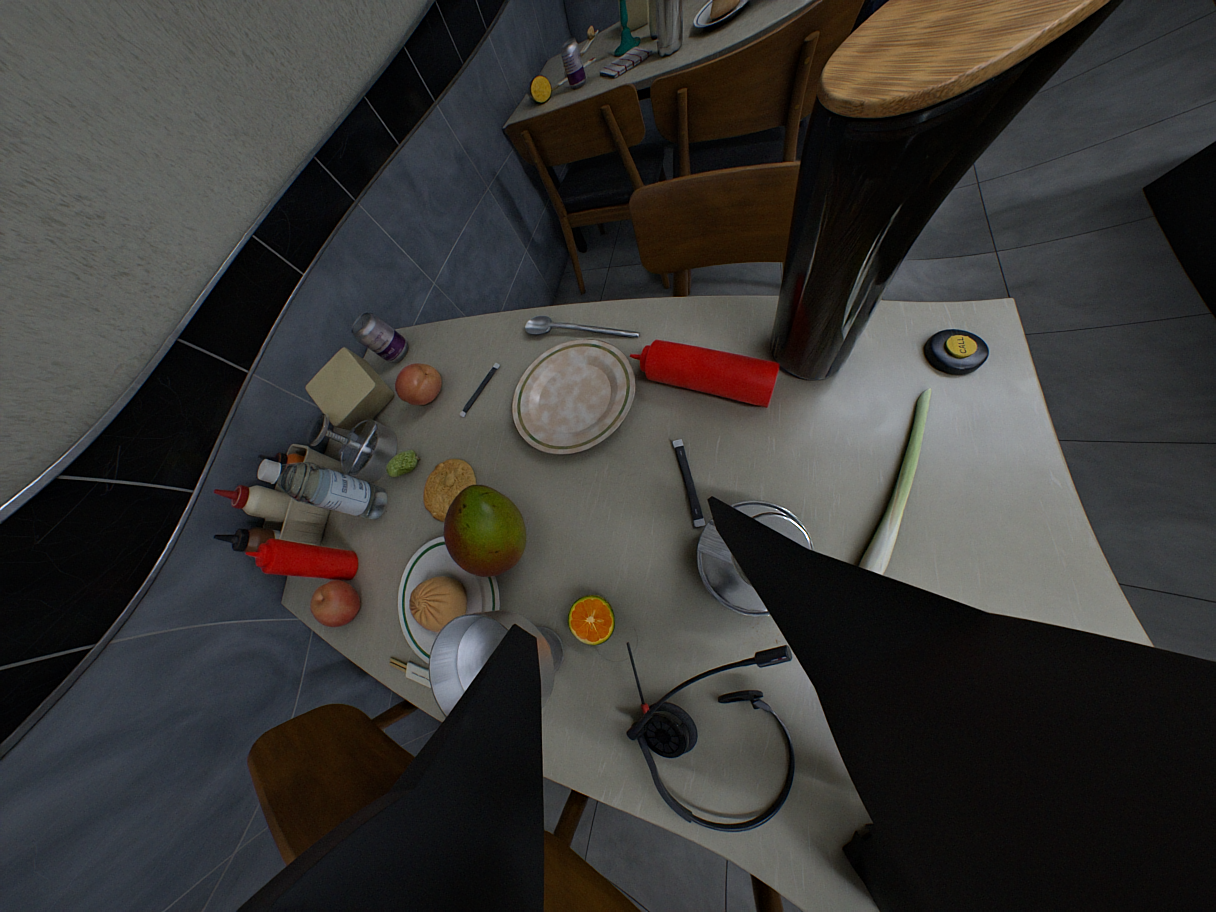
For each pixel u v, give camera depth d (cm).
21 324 35.1
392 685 45.0
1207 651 61.9
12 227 34.9
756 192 49.5
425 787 6.1
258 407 55.6
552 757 34.7
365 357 76.4
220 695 50.9
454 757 7.0
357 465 56.6
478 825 6.3
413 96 72.7
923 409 31.8
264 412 56.8
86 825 43.0
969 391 31.3
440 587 42.3
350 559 53.8
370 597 51.8
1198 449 70.3
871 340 37.4
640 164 111.2
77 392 37.4
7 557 35.5
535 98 99.7
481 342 61.6
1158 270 83.3
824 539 33.1
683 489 40.4
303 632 65.8
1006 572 25.7
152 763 45.8
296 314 59.9
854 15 57.8
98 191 38.1
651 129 176.2
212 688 49.9
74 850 42.9
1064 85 110.1
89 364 37.8
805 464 36.2
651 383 46.5
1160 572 65.8
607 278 157.0
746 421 40.3
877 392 35.4
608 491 43.6
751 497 37.3
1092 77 107.8
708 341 45.6
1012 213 100.1
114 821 44.6
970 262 99.4
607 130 86.6
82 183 37.5
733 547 5.8
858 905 22.8
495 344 60.0
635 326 50.6
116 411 39.0
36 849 41.0
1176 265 82.7
